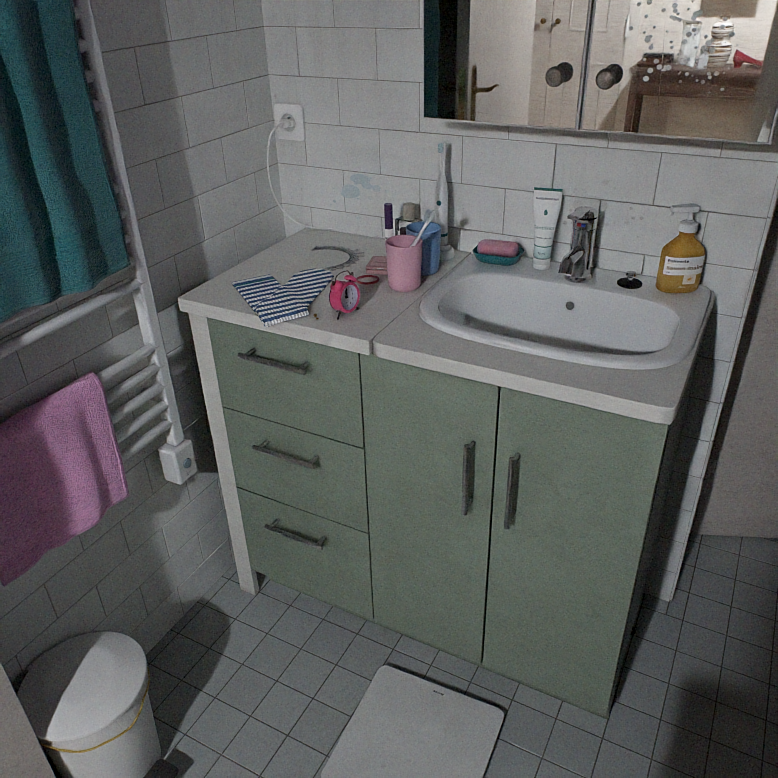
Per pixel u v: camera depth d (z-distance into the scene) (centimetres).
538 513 127.9
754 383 174.7
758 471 187.9
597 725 153.7
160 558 169.3
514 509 130.2
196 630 178.7
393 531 149.0
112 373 132.7
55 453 124.2
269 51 161.7
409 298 140.8
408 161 158.2
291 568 173.3
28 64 102.5
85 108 113.6
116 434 138.0
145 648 171.9
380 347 125.4
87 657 137.2
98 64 115.3
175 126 143.1
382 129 157.7
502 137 145.7
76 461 127.8
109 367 132.9
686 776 143.8
